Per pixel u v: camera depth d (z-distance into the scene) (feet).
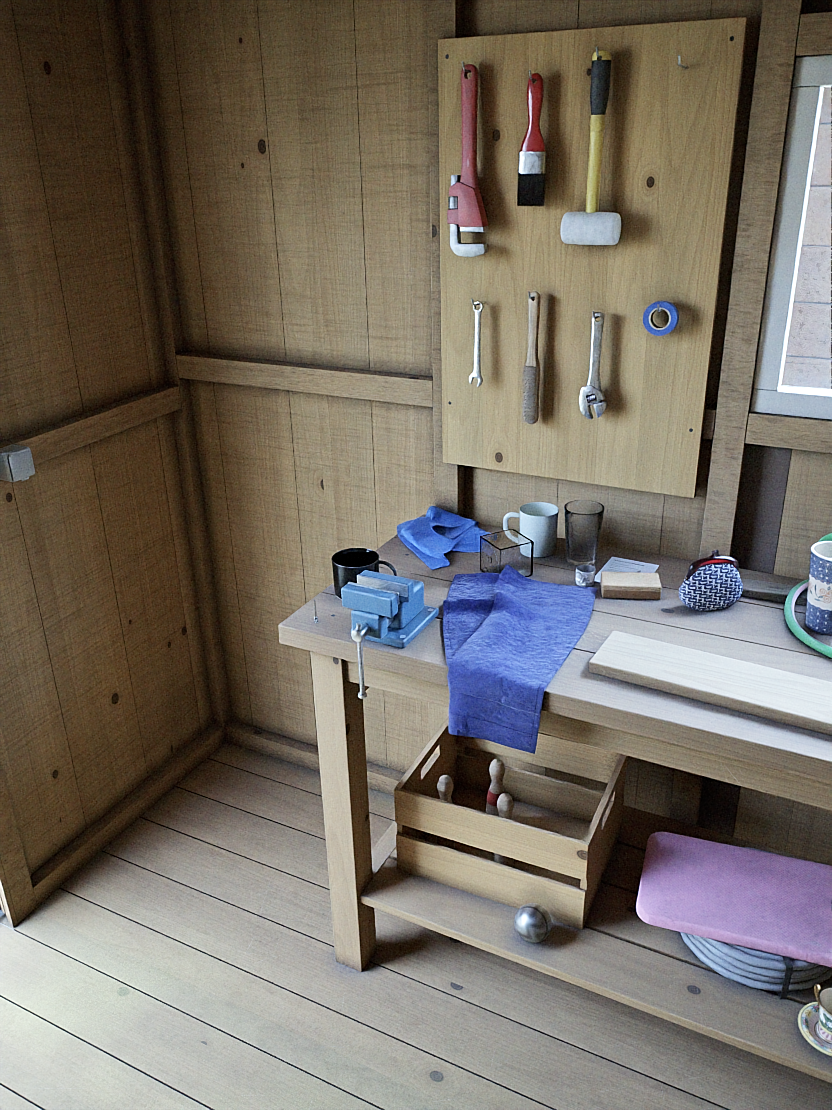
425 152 6.247
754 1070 6.018
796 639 5.327
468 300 6.310
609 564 6.290
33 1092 6.001
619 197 5.608
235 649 8.994
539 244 5.941
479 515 7.146
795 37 4.944
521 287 6.104
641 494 6.468
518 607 5.599
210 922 7.259
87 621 7.574
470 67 5.601
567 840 5.940
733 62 5.070
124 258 7.256
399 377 6.859
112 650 7.893
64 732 7.559
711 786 7.110
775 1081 5.945
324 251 6.887
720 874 6.106
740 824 7.124
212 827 8.253
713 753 4.581
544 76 5.543
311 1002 6.570
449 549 6.508
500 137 5.797
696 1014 5.577
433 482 7.219
